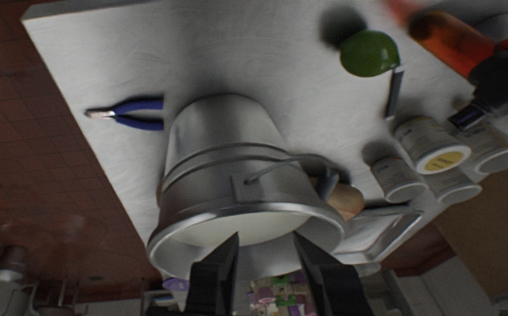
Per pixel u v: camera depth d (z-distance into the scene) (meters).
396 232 0.734
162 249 0.341
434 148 0.396
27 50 1.246
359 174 0.554
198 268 0.176
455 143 0.389
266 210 0.231
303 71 0.364
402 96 0.405
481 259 1.529
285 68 0.359
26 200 2.185
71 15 0.297
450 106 0.425
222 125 0.330
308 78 0.373
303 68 0.361
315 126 0.444
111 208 2.342
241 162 0.280
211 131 0.327
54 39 0.316
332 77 0.374
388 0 0.301
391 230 0.750
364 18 0.314
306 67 0.360
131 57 0.337
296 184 0.270
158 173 0.519
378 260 0.968
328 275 0.153
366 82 0.383
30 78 1.356
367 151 0.499
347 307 0.140
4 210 2.283
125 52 0.332
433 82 0.388
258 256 0.393
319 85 0.383
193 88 0.376
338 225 0.260
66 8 0.300
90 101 0.385
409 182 0.468
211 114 0.352
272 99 0.398
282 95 0.393
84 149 1.765
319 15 0.309
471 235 1.580
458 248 1.668
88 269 3.447
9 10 1.115
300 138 0.464
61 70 0.346
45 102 1.470
